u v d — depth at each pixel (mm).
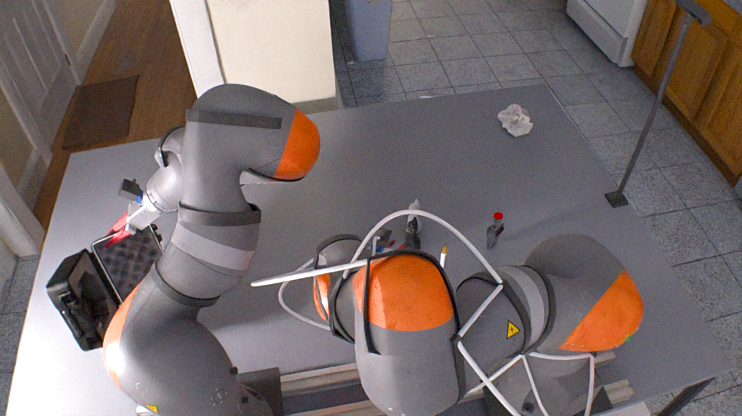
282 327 1349
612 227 1559
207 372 790
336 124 1921
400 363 624
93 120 3156
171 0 1676
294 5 1803
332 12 4043
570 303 791
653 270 1443
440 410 670
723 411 1813
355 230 1572
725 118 2547
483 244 1526
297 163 834
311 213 1622
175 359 771
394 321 625
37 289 1428
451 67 3460
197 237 782
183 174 797
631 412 1627
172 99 3286
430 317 631
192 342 799
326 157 1798
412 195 1667
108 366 813
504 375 1133
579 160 1768
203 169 771
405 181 1711
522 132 1840
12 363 2003
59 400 1194
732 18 2354
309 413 1149
